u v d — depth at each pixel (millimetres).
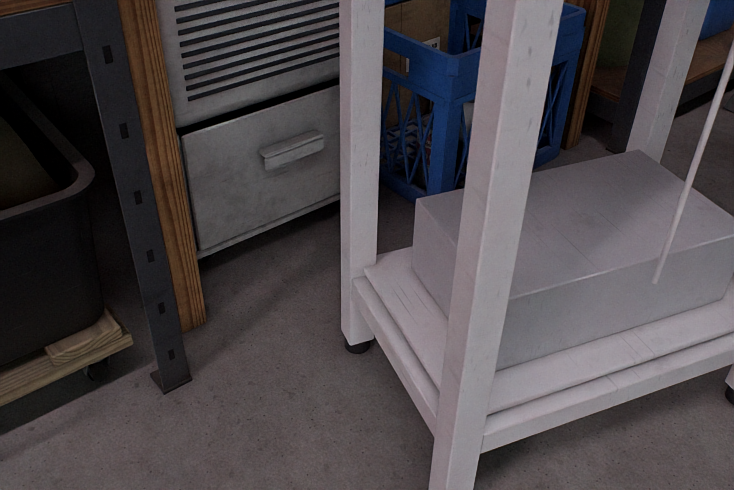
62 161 768
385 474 804
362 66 701
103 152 1242
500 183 496
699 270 766
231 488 787
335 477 800
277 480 796
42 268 736
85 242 757
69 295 777
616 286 723
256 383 906
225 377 913
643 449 837
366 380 914
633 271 720
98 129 1215
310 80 995
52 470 801
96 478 794
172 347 860
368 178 784
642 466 819
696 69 1429
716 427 864
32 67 1097
